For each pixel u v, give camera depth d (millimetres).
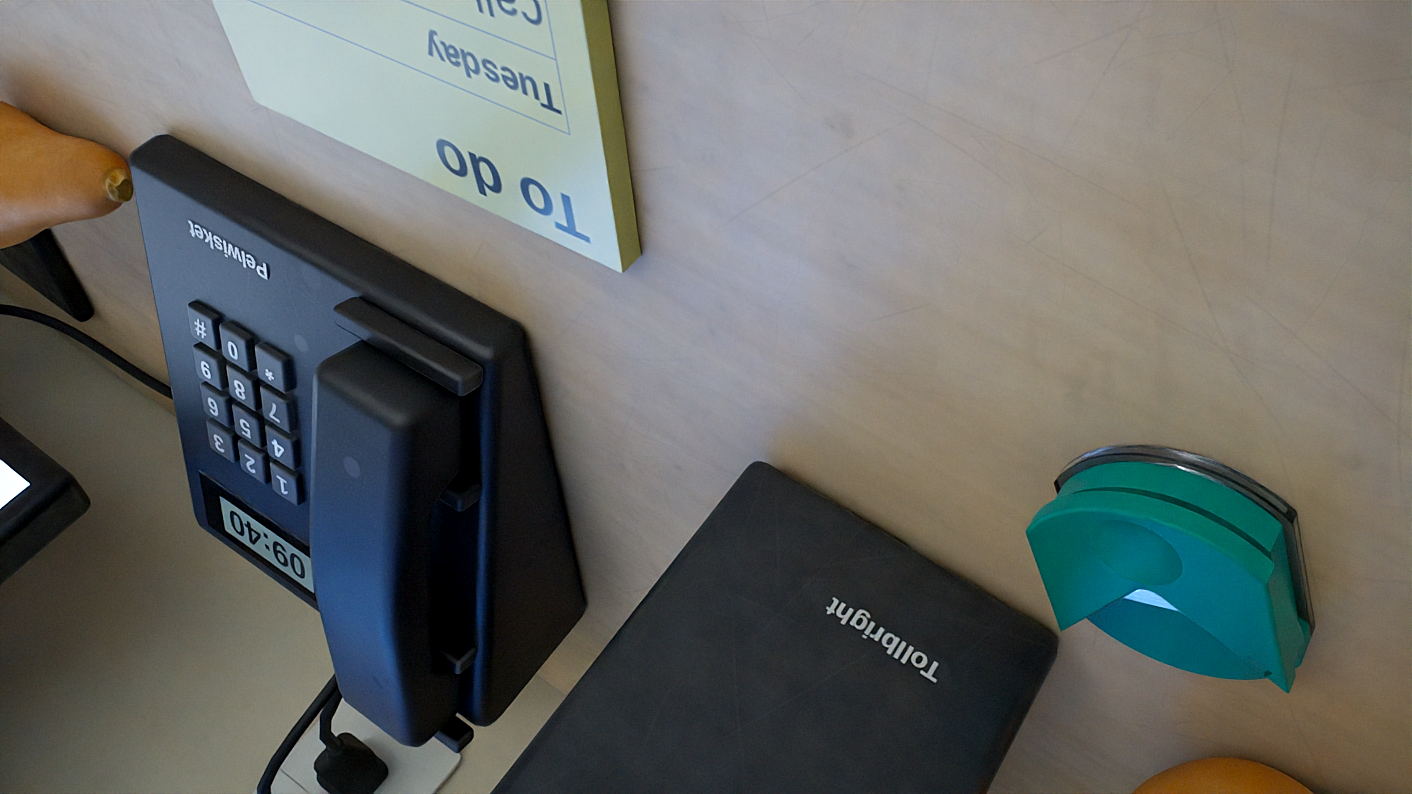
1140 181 203
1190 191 198
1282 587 229
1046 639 301
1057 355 242
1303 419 216
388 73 308
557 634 505
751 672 292
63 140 485
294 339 426
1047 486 273
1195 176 196
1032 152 212
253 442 474
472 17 270
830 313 278
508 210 318
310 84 337
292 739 532
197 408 496
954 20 203
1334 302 196
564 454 429
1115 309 225
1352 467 217
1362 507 222
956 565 319
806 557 313
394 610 401
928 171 229
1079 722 336
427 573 407
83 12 420
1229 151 189
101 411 762
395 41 296
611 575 483
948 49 208
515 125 288
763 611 302
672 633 298
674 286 310
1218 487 233
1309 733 276
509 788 273
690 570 309
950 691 291
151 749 628
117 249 586
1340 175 180
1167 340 223
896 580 309
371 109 325
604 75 262
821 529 318
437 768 621
